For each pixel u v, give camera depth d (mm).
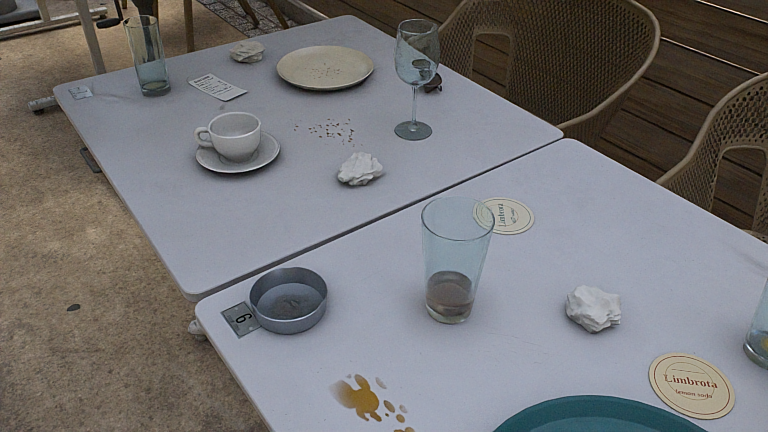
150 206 1006
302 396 727
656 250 936
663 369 761
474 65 2515
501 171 1096
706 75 1758
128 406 1577
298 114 1246
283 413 709
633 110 1990
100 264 1984
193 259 909
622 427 693
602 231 969
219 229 963
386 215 1005
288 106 1271
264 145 1131
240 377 747
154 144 1152
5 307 1835
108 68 3090
